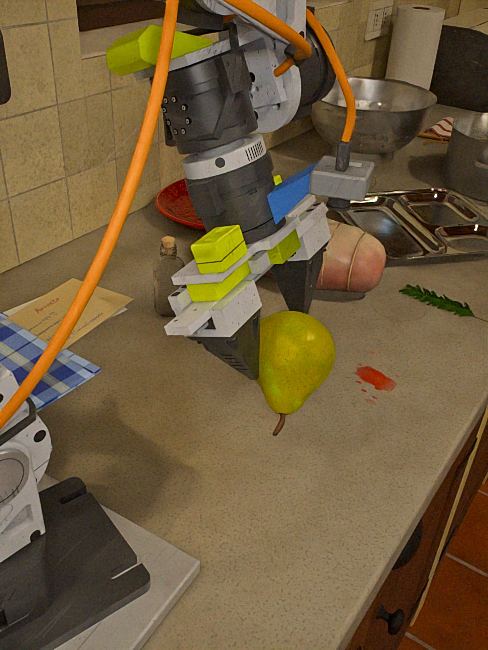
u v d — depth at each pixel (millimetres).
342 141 406
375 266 832
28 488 403
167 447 630
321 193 417
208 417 668
